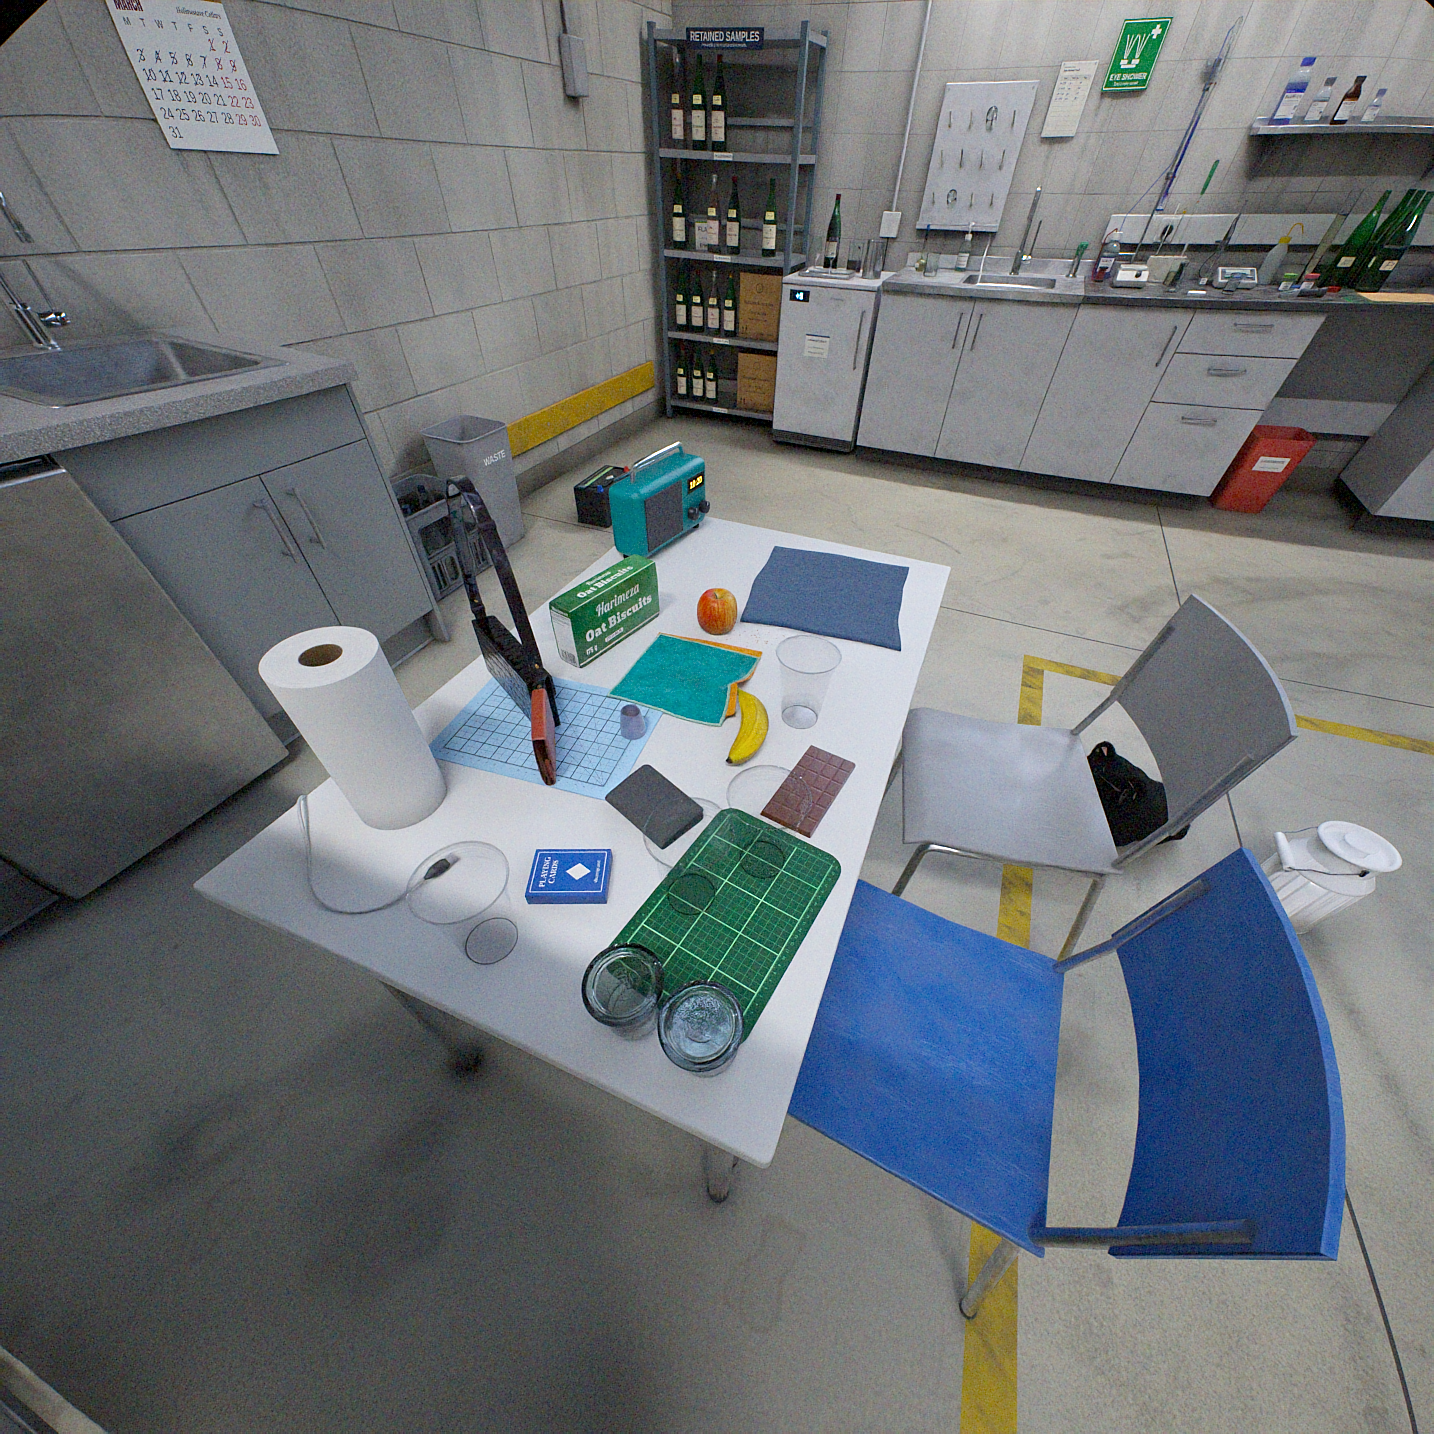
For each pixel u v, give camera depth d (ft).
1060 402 10.631
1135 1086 4.108
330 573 5.866
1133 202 10.360
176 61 5.460
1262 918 2.128
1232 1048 2.058
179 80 5.506
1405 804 6.054
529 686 2.660
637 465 3.786
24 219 4.928
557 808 2.561
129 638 4.506
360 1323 3.201
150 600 4.552
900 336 10.875
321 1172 3.636
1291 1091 1.787
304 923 2.147
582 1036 1.899
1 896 4.593
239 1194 3.566
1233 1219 1.705
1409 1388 3.204
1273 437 10.906
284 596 5.529
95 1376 3.086
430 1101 3.902
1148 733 3.857
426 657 7.305
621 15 9.966
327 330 7.029
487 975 2.030
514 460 10.286
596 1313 3.230
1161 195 10.023
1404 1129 4.026
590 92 9.746
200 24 5.538
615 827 2.498
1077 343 10.061
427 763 2.420
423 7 7.195
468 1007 1.952
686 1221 3.503
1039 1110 2.668
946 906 5.054
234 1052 4.094
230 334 6.236
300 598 5.667
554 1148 3.736
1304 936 4.973
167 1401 3.029
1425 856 5.605
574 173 9.838
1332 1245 1.457
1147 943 2.631
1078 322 9.897
